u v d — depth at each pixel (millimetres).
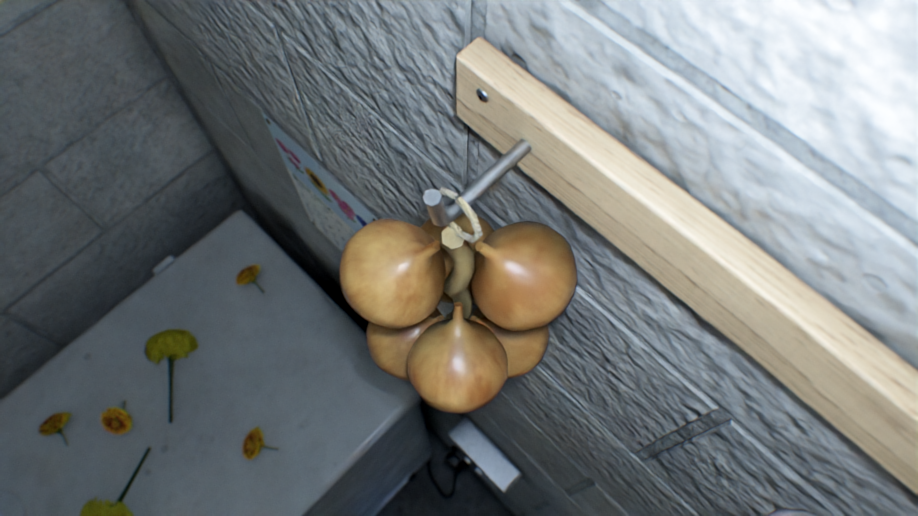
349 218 831
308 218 1069
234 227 1282
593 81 288
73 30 914
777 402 356
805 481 401
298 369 1164
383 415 1129
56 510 1070
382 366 487
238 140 1056
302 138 740
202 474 1093
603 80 283
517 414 890
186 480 1089
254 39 620
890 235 224
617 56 266
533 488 1248
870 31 181
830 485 374
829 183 231
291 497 1077
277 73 639
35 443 1115
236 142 1083
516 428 962
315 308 1211
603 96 290
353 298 372
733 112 244
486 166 428
